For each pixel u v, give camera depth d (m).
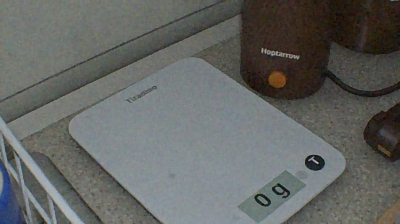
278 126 0.555
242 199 0.489
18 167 0.402
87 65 0.597
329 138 0.569
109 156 0.524
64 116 0.589
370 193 0.516
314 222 0.492
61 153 0.551
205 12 0.671
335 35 0.681
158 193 0.493
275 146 0.535
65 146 0.558
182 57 0.661
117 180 0.506
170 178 0.506
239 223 0.470
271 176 0.508
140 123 0.557
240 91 0.592
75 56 0.580
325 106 0.604
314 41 0.562
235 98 0.584
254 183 0.502
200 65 0.624
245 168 0.515
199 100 0.582
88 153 0.531
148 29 0.626
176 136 0.544
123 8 0.588
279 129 0.552
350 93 0.620
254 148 0.533
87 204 0.504
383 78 0.640
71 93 0.596
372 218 0.495
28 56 0.540
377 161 0.545
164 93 0.589
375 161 0.545
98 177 0.529
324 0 0.540
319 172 0.511
